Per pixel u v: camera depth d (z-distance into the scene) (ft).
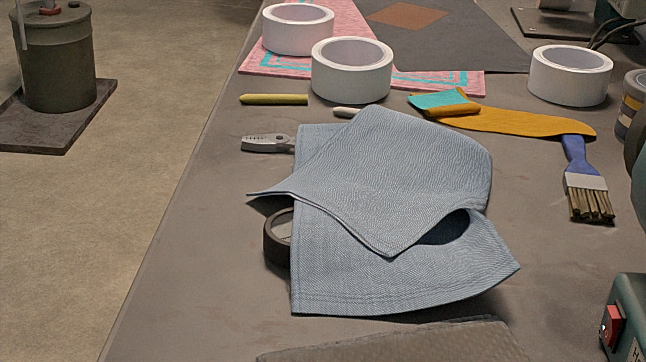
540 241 2.207
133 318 1.843
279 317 1.870
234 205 2.315
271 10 3.486
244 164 2.543
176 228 2.193
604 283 2.040
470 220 2.095
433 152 2.440
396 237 2.078
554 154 2.697
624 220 2.326
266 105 2.965
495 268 1.902
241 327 1.832
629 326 1.639
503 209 2.355
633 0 3.455
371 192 2.363
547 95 3.103
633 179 1.706
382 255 2.005
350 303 1.897
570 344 1.819
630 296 1.678
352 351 1.747
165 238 2.147
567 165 2.628
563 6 4.147
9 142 8.639
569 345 1.816
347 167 2.487
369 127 2.578
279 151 2.626
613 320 1.673
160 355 1.736
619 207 2.393
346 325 1.853
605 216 2.316
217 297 1.927
